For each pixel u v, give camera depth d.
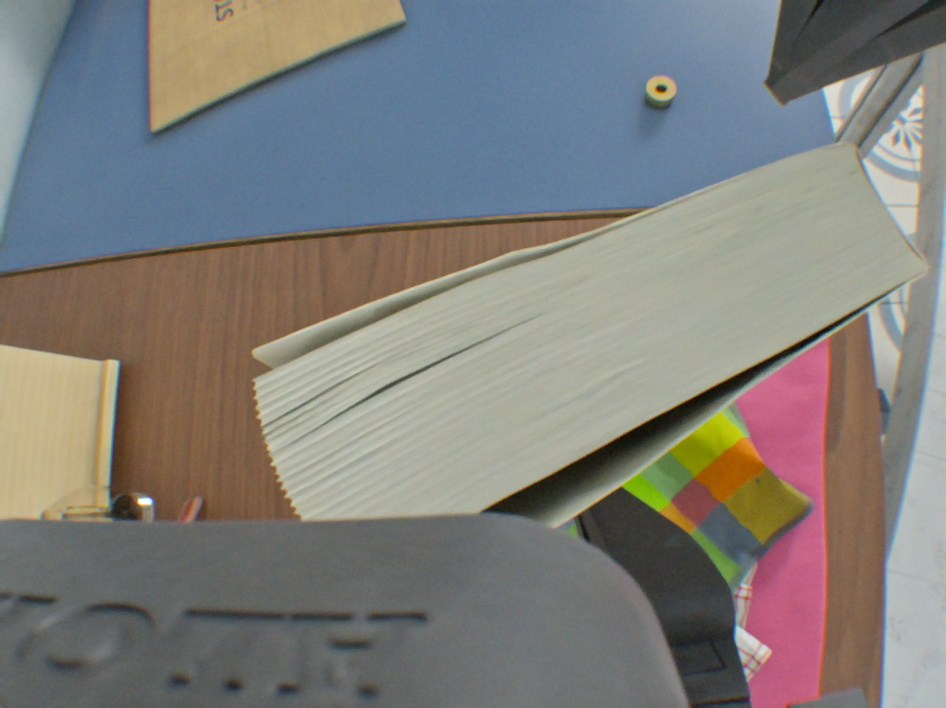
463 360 0.092
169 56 0.430
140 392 0.374
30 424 0.328
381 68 0.393
